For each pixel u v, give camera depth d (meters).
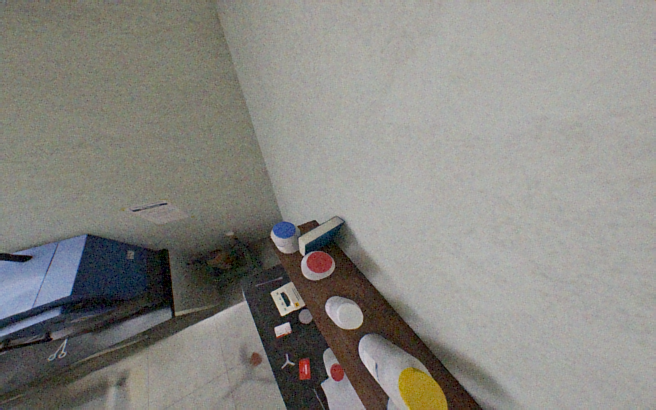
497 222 0.170
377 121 0.227
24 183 0.629
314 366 0.918
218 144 0.834
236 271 1.690
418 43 0.150
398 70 0.174
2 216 0.690
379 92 0.204
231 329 1.609
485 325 0.251
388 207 0.298
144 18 0.442
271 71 0.399
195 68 0.566
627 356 0.141
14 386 0.848
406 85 0.175
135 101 0.571
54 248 0.843
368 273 0.546
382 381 0.303
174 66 0.541
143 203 0.938
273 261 2.112
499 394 0.306
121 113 0.581
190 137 0.748
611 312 0.136
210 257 1.373
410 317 0.452
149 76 0.535
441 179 0.195
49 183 0.664
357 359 0.426
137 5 0.422
